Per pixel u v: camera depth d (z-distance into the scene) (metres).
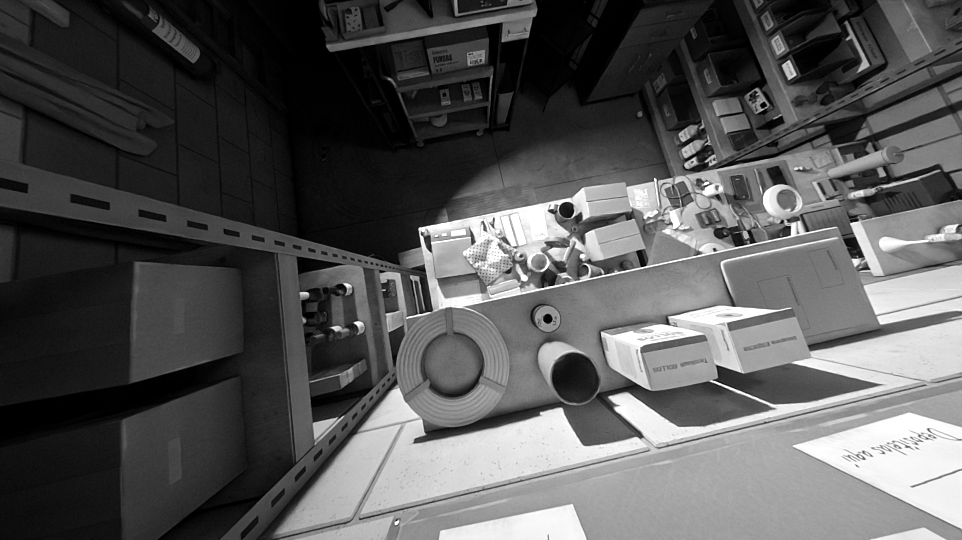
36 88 0.770
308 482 0.350
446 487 0.289
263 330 0.361
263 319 0.363
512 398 0.419
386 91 1.555
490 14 1.138
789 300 0.437
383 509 0.277
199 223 0.274
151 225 0.232
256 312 0.365
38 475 0.226
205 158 1.326
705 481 0.219
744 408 0.316
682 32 1.571
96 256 0.868
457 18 1.135
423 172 2.032
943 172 1.060
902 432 0.225
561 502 0.227
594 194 0.989
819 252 0.448
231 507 0.332
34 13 0.843
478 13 1.139
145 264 0.264
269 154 1.803
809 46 1.168
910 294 0.569
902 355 0.356
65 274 0.253
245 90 1.700
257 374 0.352
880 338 0.412
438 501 0.276
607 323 0.438
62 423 0.285
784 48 1.217
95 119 0.885
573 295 0.445
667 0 1.333
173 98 1.227
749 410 0.311
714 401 0.342
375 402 0.580
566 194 2.007
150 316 0.261
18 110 0.769
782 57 1.244
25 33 0.813
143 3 1.044
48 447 0.230
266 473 0.333
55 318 0.246
